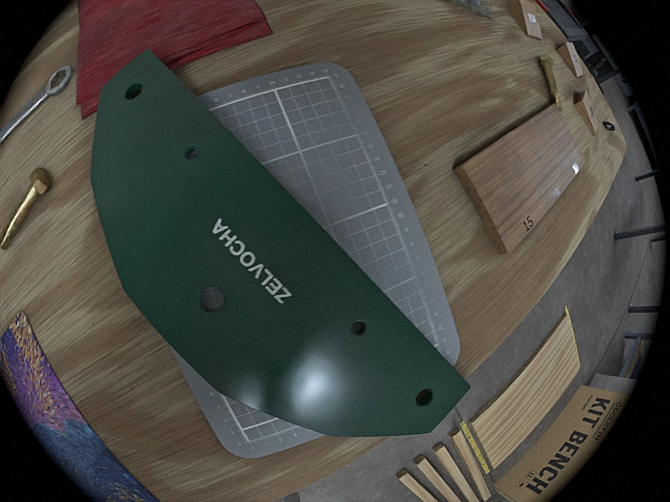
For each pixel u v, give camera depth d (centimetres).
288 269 17.5
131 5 18.6
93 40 17.4
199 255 16.7
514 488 98.4
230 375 16.4
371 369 17.8
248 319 16.9
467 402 114.4
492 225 21.0
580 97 26.8
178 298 16.2
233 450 16.7
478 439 112.4
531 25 26.6
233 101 19.4
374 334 18.0
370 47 22.2
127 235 15.9
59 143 17.0
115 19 18.1
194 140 17.1
